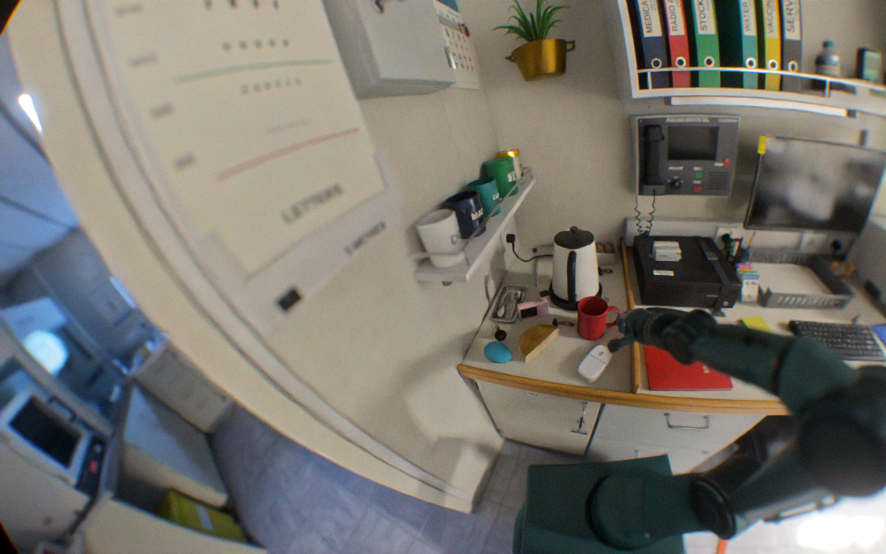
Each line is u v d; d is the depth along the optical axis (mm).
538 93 719
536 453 999
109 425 434
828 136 299
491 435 954
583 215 934
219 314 199
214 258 151
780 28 172
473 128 709
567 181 879
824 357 89
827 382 78
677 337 266
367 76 290
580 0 468
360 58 273
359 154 287
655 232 794
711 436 463
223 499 835
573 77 640
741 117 456
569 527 290
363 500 946
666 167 609
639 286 699
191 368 1307
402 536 783
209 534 537
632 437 612
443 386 615
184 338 160
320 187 245
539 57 493
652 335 333
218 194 153
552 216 996
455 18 557
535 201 987
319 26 196
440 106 548
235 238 171
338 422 334
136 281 120
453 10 542
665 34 328
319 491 998
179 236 159
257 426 1437
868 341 205
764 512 105
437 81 405
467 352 717
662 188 615
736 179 571
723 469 193
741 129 476
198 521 548
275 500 946
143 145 93
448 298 625
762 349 146
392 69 300
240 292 172
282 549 707
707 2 228
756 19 200
